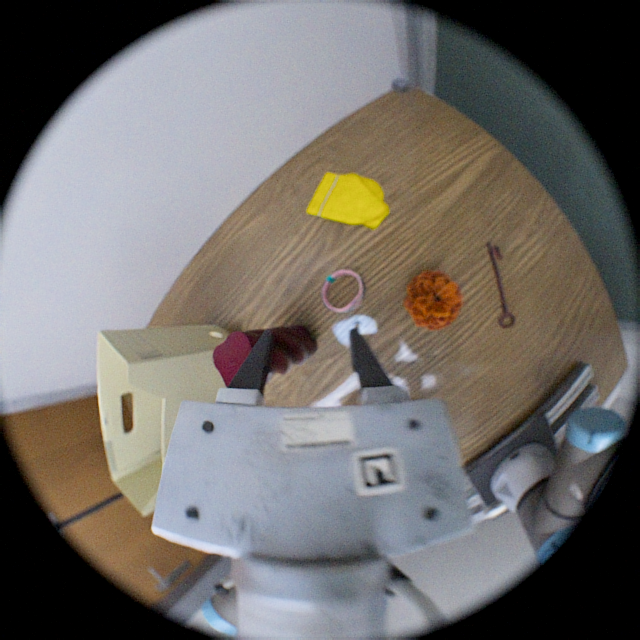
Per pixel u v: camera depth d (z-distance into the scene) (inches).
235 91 8.56
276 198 16.78
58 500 12.41
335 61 9.11
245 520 2.62
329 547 2.32
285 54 7.45
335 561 2.17
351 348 6.30
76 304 12.18
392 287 14.42
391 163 14.03
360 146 14.64
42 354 11.21
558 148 8.68
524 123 10.17
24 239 5.37
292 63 8.28
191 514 2.51
